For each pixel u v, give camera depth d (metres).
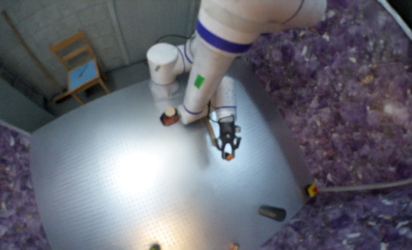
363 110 0.407
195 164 0.741
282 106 0.934
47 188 0.509
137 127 0.752
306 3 0.140
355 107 0.445
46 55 0.909
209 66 0.297
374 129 0.367
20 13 0.362
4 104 0.445
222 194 0.709
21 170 0.421
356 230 0.288
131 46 1.545
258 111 0.939
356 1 0.220
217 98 0.585
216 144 0.591
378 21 0.182
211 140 0.804
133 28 1.320
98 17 0.970
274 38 0.746
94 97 1.548
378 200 0.296
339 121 0.556
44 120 0.966
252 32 0.185
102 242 0.498
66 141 0.633
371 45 0.264
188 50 0.569
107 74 1.698
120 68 1.766
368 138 0.406
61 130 0.645
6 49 0.464
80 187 0.573
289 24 0.200
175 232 0.600
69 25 0.840
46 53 0.891
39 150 0.563
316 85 0.626
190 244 0.588
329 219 0.475
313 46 0.541
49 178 0.535
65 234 0.450
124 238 0.536
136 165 0.683
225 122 0.579
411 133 0.179
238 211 0.688
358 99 0.418
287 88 0.833
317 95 0.643
